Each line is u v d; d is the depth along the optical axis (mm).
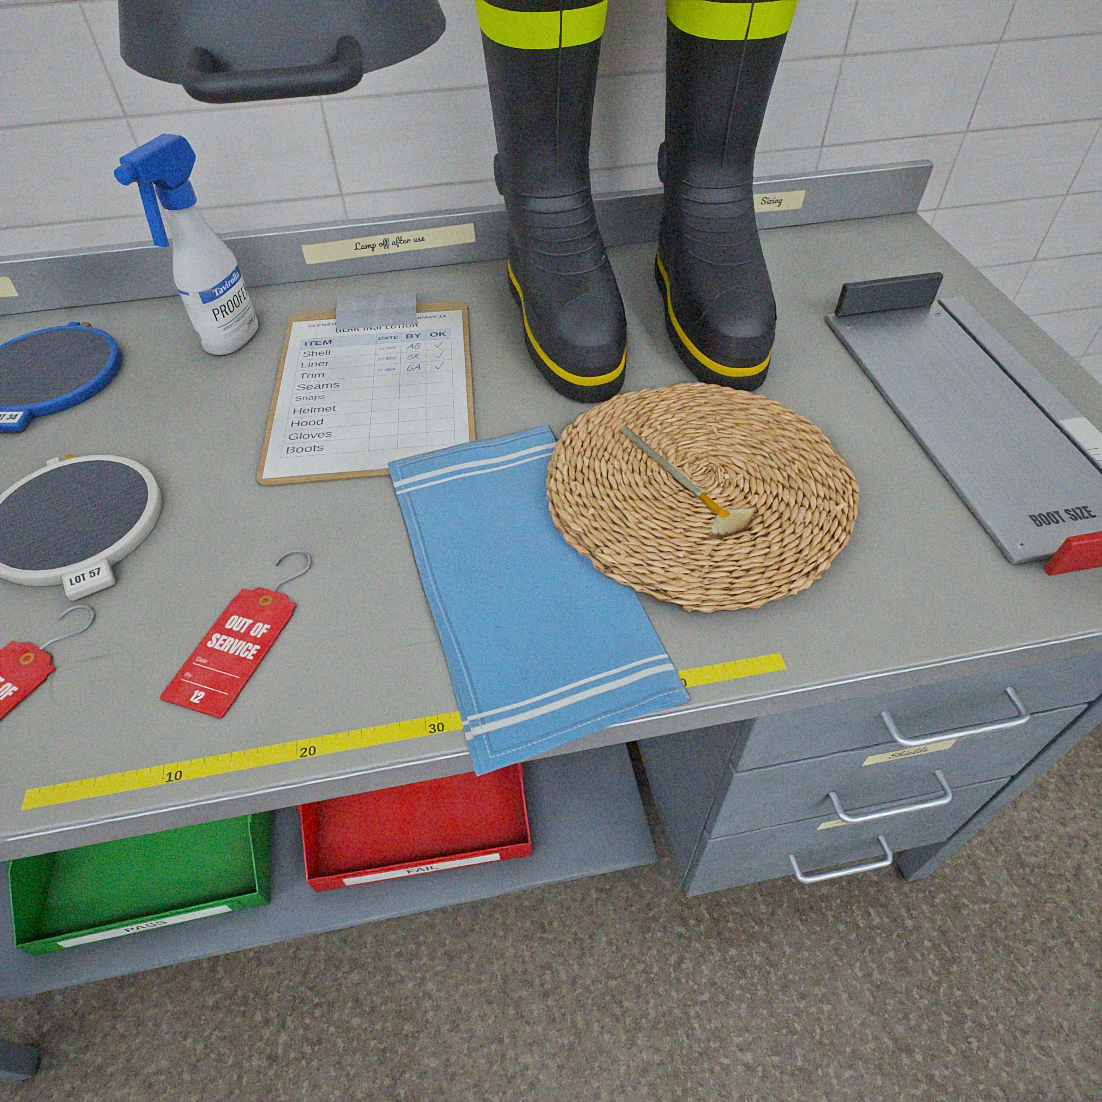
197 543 733
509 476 784
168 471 799
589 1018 1252
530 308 866
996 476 767
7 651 652
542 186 846
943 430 813
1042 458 783
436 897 1177
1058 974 1285
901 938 1324
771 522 712
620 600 680
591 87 792
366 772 583
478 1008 1263
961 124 1077
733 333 820
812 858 1137
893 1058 1212
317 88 345
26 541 720
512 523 741
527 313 882
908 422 824
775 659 641
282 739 599
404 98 916
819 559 682
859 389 872
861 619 666
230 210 972
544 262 849
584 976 1292
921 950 1311
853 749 848
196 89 339
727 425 804
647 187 1057
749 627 662
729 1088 1189
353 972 1300
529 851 1200
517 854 1202
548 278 841
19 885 1119
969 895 1368
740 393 840
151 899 1177
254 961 1313
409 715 611
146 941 1142
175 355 932
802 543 695
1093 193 1207
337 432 828
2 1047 1139
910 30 970
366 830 1242
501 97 797
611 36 909
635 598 682
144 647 657
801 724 761
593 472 754
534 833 1239
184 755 591
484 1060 1217
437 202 1016
